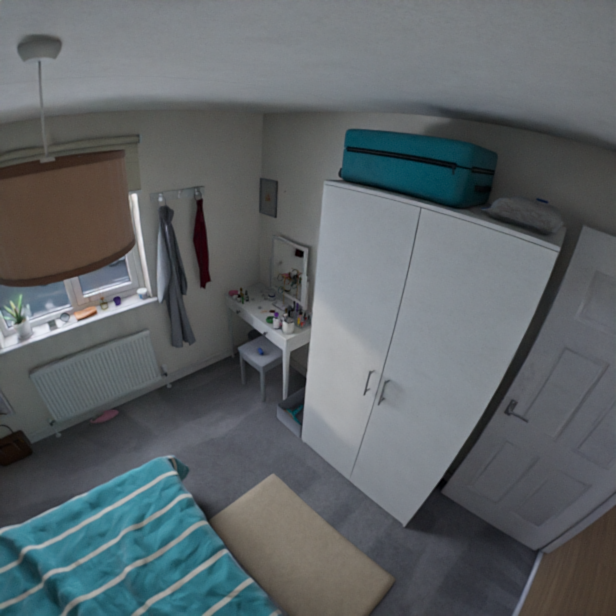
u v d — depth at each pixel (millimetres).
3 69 393
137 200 1936
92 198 446
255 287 2945
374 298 1359
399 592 1342
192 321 2697
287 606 1264
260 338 2760
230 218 2553
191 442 2209
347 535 1675
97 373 2117
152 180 1953
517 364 1470
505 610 1151
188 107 1747
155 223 2103
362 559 1527
